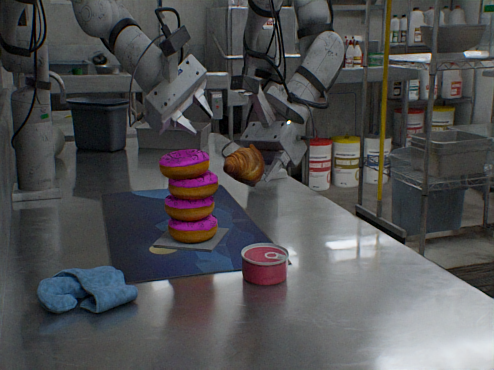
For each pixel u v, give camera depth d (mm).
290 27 5134
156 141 2130
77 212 1432
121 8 1234
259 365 801
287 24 5119
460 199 3776
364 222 1361
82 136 2111
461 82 6165
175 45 1070
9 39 1436
